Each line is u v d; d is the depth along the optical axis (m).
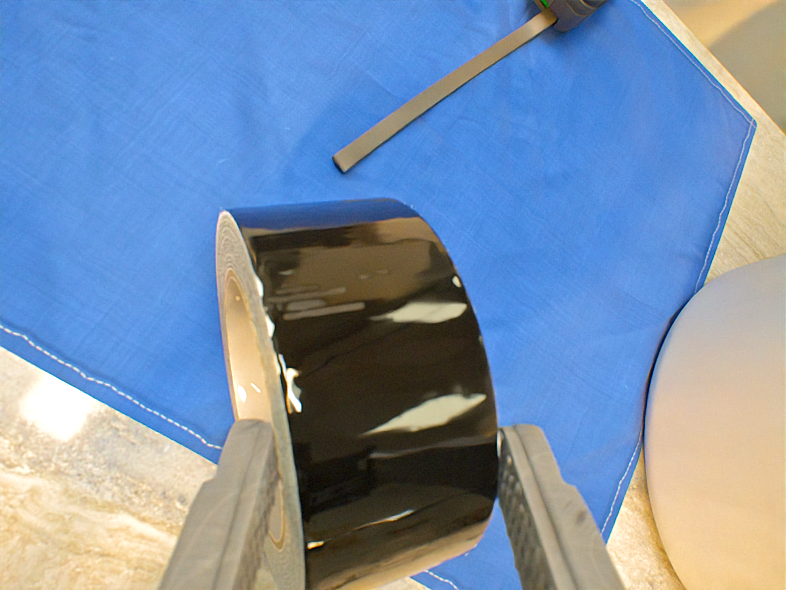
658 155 0.325
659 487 0.264
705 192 0.338
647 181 0.318
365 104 0.250
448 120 0.267
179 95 0.217
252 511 0.101
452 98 0.270
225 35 0.228
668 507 0.260
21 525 0.177
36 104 0.196
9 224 0.187
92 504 0.186
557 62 0.303
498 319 0.262
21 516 0.177
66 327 0.190
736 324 0.251
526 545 0.107
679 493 0.252
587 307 0.286
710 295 0.287
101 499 0.187
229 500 0.102
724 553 0.233
